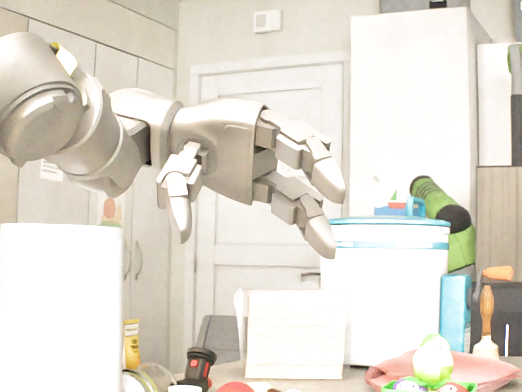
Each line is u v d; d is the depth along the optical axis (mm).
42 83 482
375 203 3224
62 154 553
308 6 3999
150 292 4099
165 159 662
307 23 3996
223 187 666
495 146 3154
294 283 3961
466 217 2528
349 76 3861
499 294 2207
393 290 1473
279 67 4052
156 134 644
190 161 627
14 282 730
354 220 1500
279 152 618
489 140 3167
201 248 4197
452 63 3111
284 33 4051
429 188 2770
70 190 3545
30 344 720
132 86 3969
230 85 4178
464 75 3086
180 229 579
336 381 1326
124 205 3908
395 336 1466
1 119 480
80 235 732
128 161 624
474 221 3110
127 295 3921
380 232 1482
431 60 3151
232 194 668
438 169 3115
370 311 1478
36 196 3343
